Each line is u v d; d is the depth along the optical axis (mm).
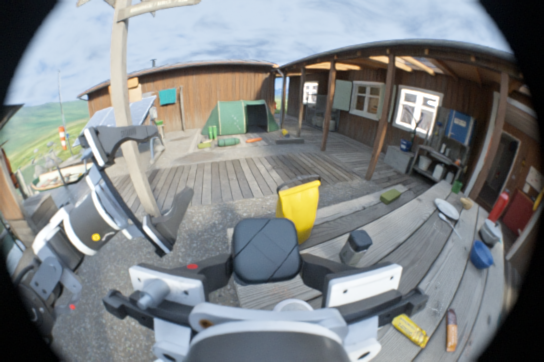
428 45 755
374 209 1015
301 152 3328
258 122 5775
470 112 1261
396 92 2981
